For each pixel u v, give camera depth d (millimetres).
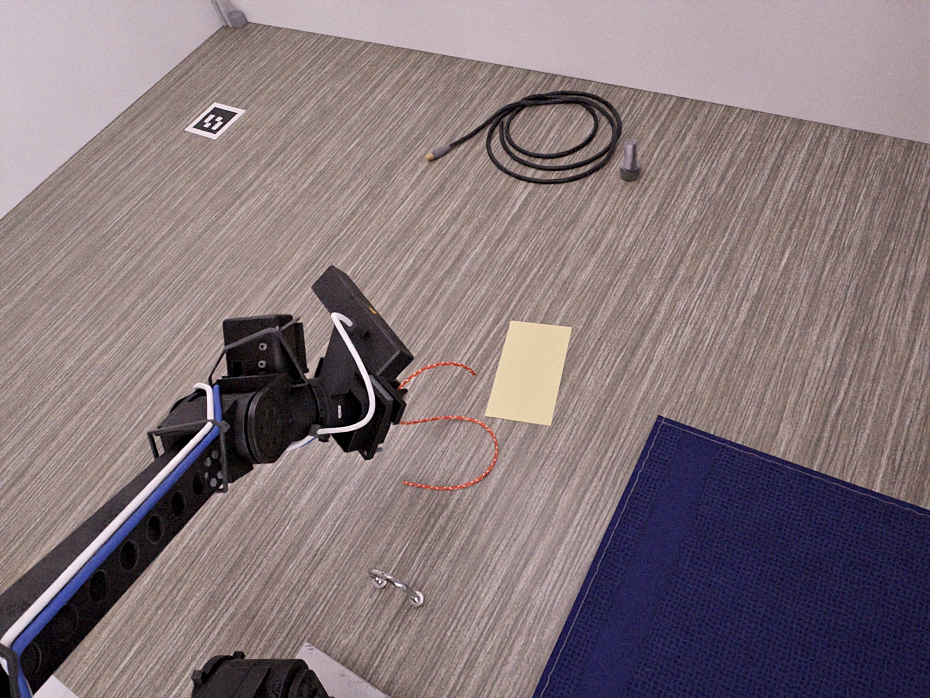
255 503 833
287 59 1418
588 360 867
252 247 1101
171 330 1027
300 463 854
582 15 1102
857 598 654
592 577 711
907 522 685
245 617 753
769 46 985
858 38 913
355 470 835
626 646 667
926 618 633
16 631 288
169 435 488
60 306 1103
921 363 784
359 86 1312
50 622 315
